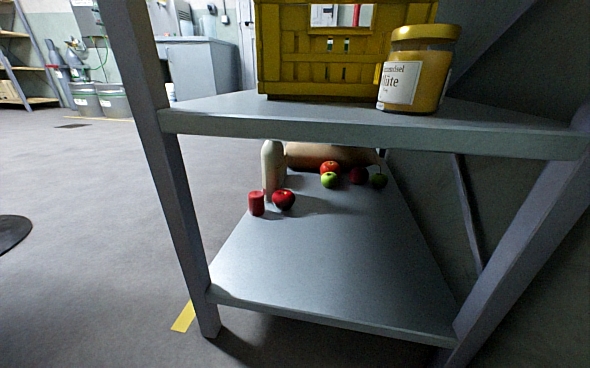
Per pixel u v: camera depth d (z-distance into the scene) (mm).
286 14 352
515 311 343
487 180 433
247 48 2595
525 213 278
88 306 588
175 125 289
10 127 2293
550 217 253
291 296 450
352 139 256
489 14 479
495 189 410
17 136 2003
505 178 389
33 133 2105
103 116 2921
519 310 336
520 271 292
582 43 286
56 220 916
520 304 336
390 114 292
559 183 240
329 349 508
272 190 743
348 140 258
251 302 438
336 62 375
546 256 275
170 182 329
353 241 601
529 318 319
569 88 296
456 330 390
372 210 741
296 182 918
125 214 963
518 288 305
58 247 779
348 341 524
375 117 270
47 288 633
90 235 838
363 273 505
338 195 827
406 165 913
